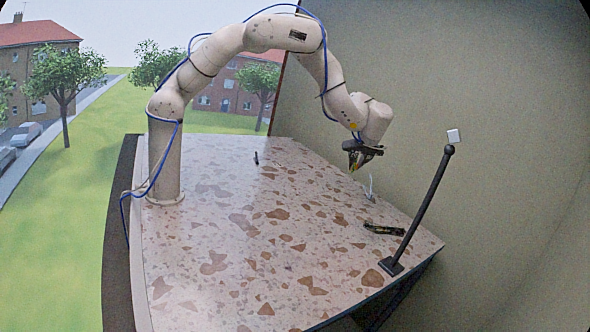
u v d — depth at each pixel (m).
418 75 0.905
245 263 0.495
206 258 0.477
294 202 0.799
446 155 0.447
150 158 0.554
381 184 1.116
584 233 0.227
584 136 0.348
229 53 0.515
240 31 0.530
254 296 0.419
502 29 0.549
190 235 0.527
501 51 0.579
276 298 0.427
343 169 1.326
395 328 1.010
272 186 0.869
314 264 0.543
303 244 0.605
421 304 0.905
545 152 0.493
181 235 0.518
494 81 0.631
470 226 0.748
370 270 0.558
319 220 0.730
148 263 0.411
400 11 0.920
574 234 0.282
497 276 0.629
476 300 0.687
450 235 0.819
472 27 0.654
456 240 0.795
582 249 0.208
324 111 0.686
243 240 0.564
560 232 0.394
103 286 1.017
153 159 0.551
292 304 0.421
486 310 0.640
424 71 0.878
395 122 1.031
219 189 0.758
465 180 0.769
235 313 0.372
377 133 0.687
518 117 0.572
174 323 0.315
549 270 0.342
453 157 0.809
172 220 0.556
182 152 0.955
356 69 1.199
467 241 0.755
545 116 0.479
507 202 0.624
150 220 0.529
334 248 0.616
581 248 0.215
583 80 0.314
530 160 0.545
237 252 0.520
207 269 0.449
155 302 0.338
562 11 0.299
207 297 0.387
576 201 0.349
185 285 0.395
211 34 0.497
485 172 0.699
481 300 0.669
